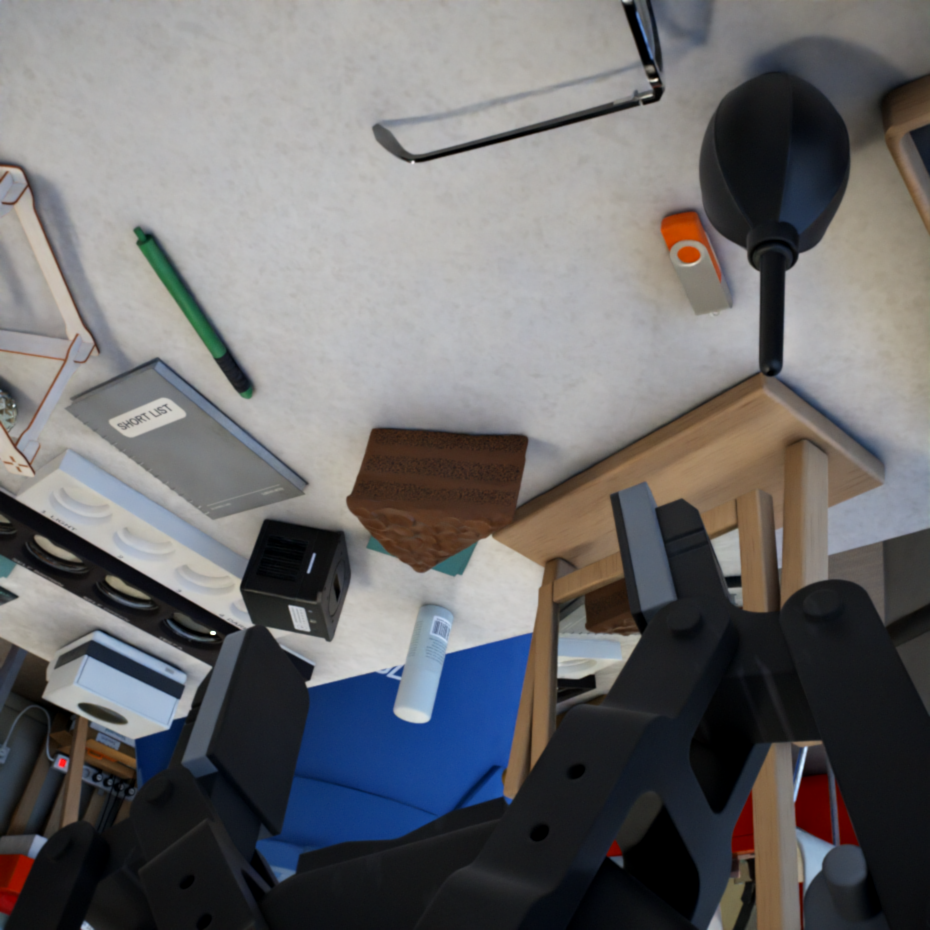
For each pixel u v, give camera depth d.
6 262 0.589
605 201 0.468
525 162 0.459
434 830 0.129
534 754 0.617
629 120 0.429
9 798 3.820
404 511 0.609
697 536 0.161
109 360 0.651
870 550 1.949
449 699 1.624
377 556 0.796
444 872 0.121
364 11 0.410
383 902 0.121
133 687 1.053
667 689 0.129
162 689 1.074
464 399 0.612
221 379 0.644
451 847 0.124
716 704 0.137
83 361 0.626
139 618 0.955
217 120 0.472
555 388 0.586
